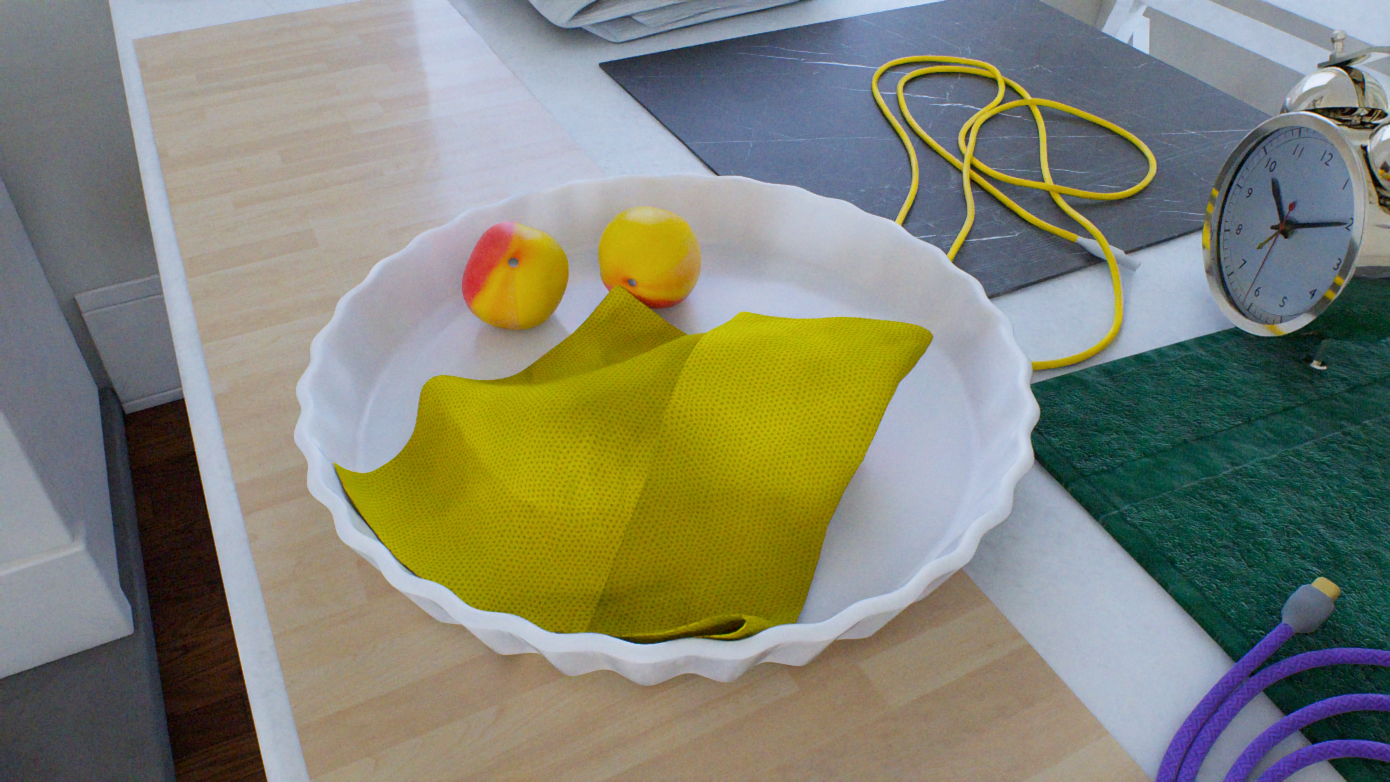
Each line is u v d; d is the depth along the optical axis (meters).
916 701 0.368
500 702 0.365
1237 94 1.832
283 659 0.376
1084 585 0.411
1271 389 0.500
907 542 0.411
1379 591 0.404
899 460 0.447
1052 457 0.461
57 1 1.210
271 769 0.345
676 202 0.572
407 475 0.433
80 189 1.352
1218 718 0.358
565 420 0.394
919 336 0.427
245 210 0.616
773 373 0.410
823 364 0.409
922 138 0.695
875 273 0.540
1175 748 0.349
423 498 0.422
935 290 0.510
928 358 0.500
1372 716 0.361
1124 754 0.353
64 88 1.270
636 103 0.737
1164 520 0.433
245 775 1.119
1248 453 0.465
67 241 1.383
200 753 1.137
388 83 0.755
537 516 0.390
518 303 0.484
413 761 0.346
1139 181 0.661
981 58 0.807
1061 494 0.449
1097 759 0.351
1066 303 0.559
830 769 0.347
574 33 0.835
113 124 1.324
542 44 0.817
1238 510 0.438
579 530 0.390
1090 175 0.665
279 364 0.505
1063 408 0.486
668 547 0.396
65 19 1.225
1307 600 0.383
